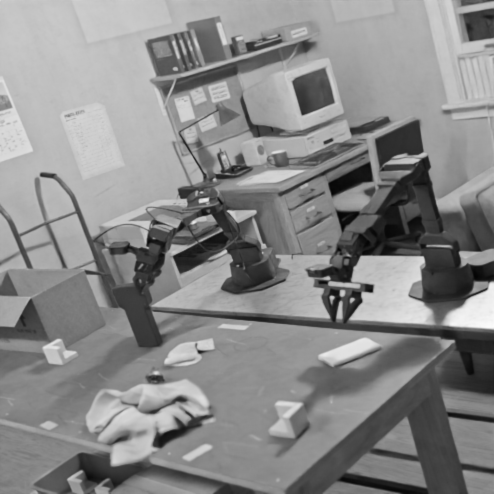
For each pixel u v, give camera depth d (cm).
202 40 483.0
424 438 210.7
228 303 264.6
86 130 437.0
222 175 483.6
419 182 227.2
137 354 235.6
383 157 451.8
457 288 231.7
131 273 432.9
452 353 367.0
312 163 462.9
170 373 218.6
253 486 163.1
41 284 272.4
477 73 504.6
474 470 282.7
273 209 448.4
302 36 528.6
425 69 518.0
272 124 499.3
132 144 458.9
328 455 167.1
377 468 295.9
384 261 270.8
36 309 244.4
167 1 476.3
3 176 403.1
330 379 196.2
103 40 444.7
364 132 528.7
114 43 449.9
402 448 304.6
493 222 322.7
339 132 509.4
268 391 197.1
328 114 500.8
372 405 180.6
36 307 244.4
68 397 217.9
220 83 504.9
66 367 237.6
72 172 431.2
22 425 209.2
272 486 159.5
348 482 262.6
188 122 486.7
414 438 212.8
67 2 428.5
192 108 488.9
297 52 557.4
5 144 403.1
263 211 453.2
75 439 196.5
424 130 537.1
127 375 223.3
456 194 338.4
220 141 506.9
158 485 249.2
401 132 461.1
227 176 482.1
